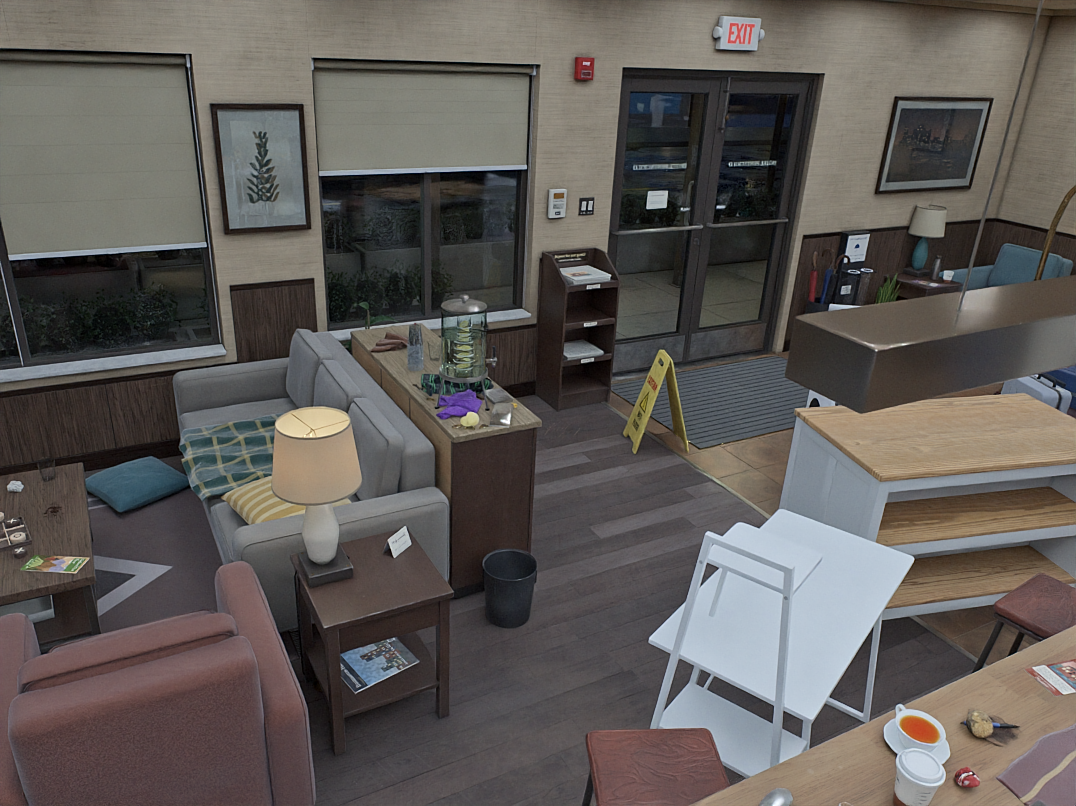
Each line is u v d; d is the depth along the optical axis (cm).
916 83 662.4
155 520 428.2
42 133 408.4
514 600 356.8
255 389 467.6
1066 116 708.7
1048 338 86.3
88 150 420.1
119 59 408.1
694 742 223.6
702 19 548.4
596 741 222.9
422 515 342.3
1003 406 384.3
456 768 293.8
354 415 370.1
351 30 449.0
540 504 461.2
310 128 458.4
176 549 405.7
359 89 471.0
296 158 459.8
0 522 343.5
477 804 280.5
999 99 716.1
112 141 423.7
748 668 237.3
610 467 504.6
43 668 212.5
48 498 365.2
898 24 629.9
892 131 668.5
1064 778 184.4
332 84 463.3
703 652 242.7
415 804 279.4
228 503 353.4
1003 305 87.9
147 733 216.1
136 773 219.0
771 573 221.0
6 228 416.1
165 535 416.2
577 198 555.7
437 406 365.7
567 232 562.2
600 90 533.1
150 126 429.1
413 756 297.7
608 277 554.8
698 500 473.0
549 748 303.9
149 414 476.1
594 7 509.6
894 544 334.5
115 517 429.0
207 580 384.5
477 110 508.4
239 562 298.4
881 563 289.0
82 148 418.6
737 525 242.2
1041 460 334.4
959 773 181.5
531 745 304.8
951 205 739.9
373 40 456.3
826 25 598.3
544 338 574.9
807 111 629.3
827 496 353.1
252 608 275.2
